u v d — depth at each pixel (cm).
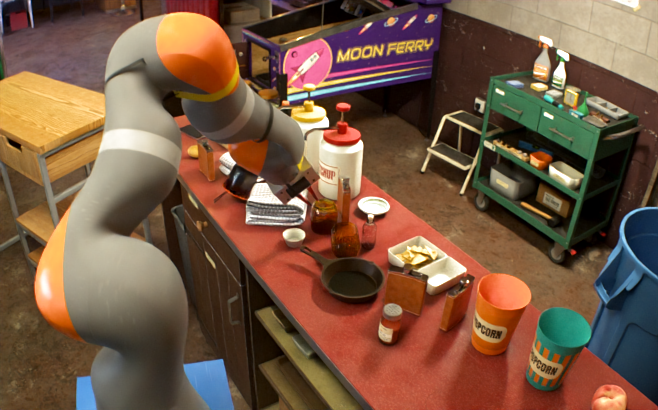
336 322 132.3
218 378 112.5
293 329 169.6
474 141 401.4
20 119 217.4
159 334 76.4
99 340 75.0
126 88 86.4
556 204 313.0
